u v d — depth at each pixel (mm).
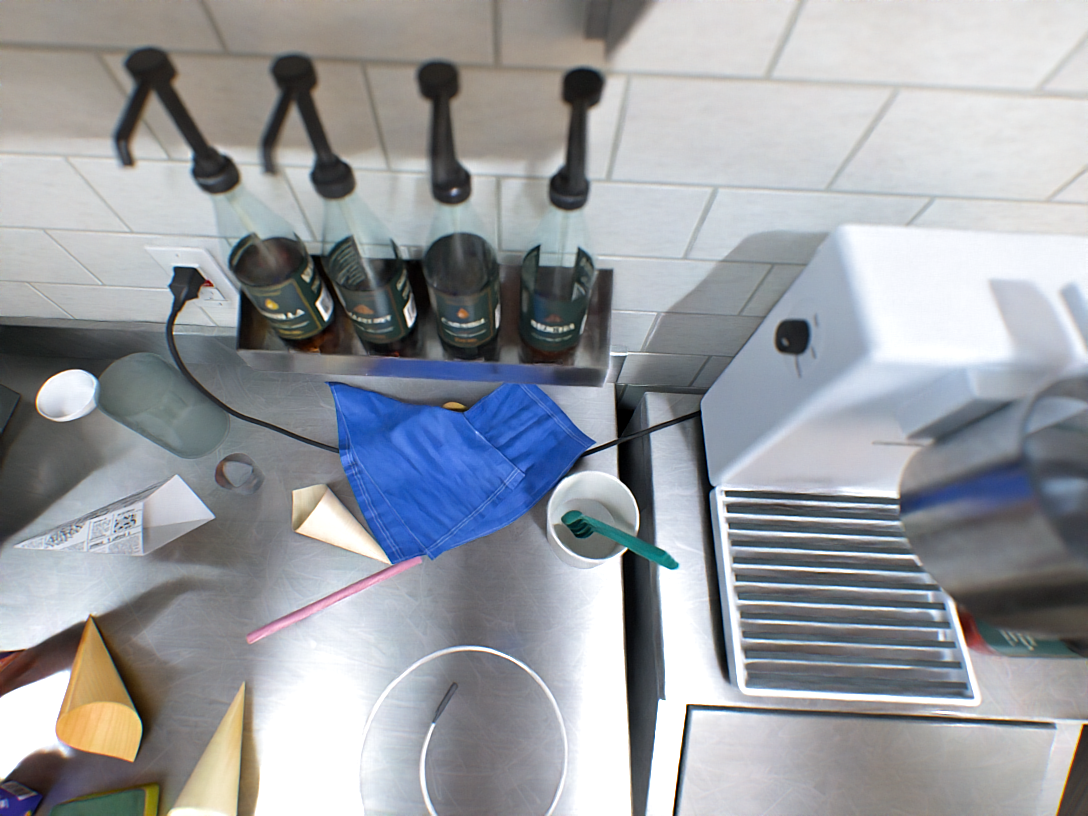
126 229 577
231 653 648
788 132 435
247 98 429
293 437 744
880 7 349
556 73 401
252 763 600
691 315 677
